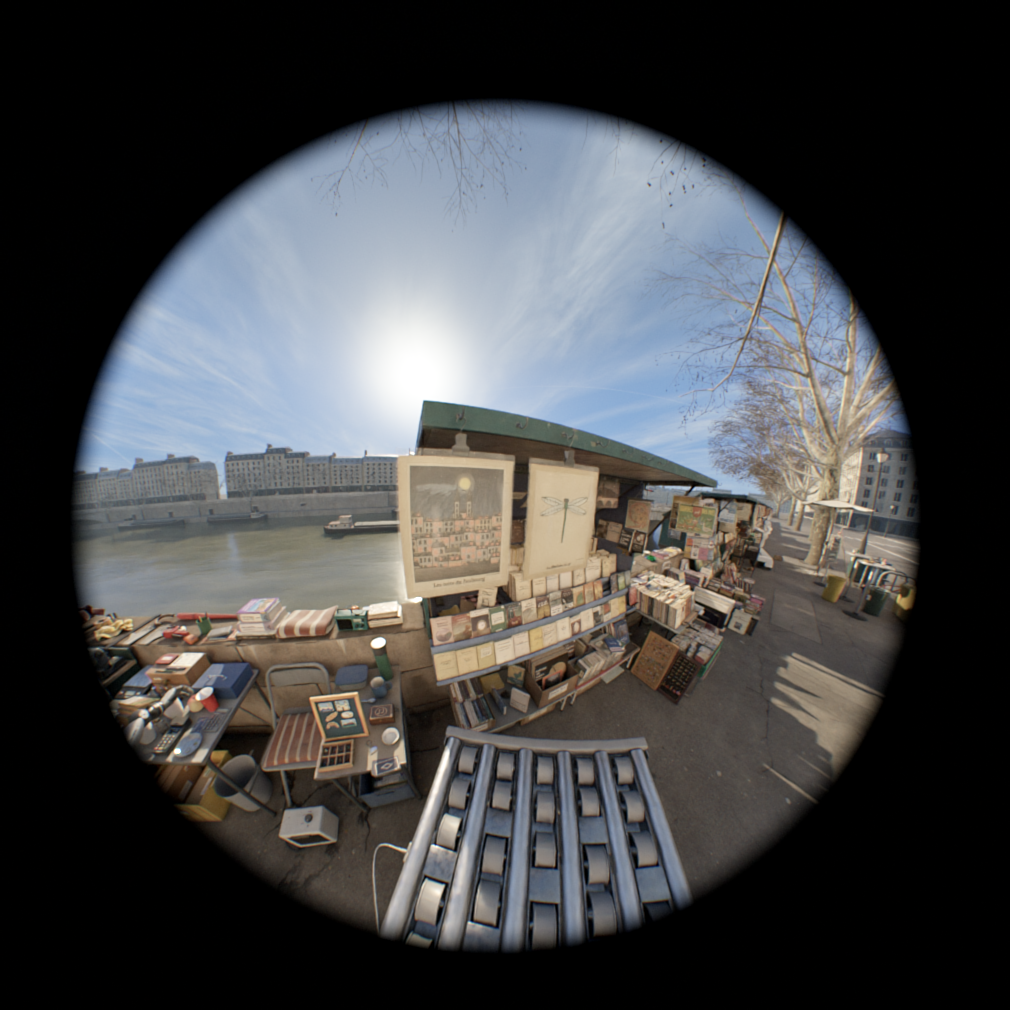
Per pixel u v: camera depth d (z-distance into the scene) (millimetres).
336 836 466
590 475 524
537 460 1055
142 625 540
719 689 1278
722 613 1632
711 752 815
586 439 529
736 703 1092
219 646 701
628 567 1913
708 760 774
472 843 327
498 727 1067
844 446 2853
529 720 1313
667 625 1533
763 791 463
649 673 1550
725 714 1040
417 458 349
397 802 713
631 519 1767
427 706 1359
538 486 463
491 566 456
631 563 1881
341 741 611
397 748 657
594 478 533
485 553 443
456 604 1485
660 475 1239
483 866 274
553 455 889
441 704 1410
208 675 539
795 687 980
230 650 731
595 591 1631
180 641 600
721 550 3543
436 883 228
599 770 521
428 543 389
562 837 335
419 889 210
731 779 609
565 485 495
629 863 231
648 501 1598
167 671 424
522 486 1431
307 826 403
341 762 539
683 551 2933
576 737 1161
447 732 712
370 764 566
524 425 447
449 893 212
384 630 1161
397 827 590
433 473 366
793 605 2193
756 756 661
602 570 1886
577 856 277
